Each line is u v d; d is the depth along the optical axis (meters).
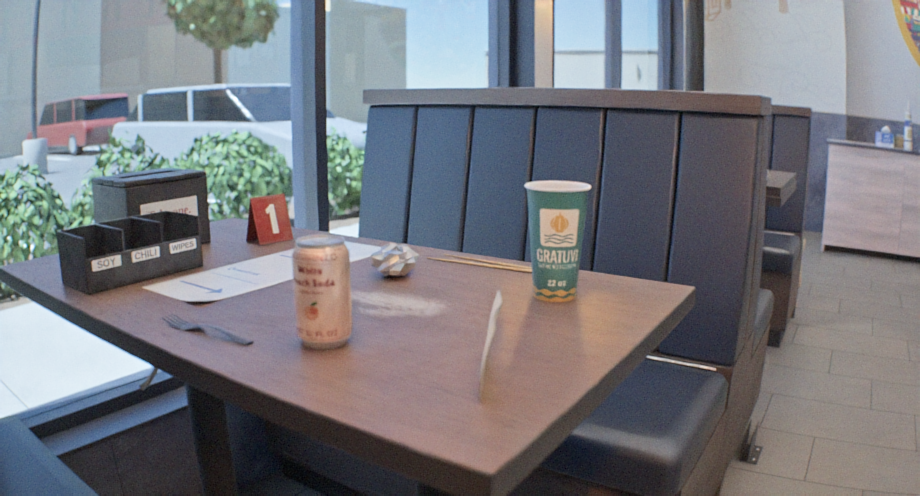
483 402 0.617
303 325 0.741
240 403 0.659
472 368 0.698
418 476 0.535
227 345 0.752
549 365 0.704
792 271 2.640
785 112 2.928
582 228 0.918
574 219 0.900
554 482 1.269
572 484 1.246
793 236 2.884
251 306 0.900
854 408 2.094
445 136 1.816
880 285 3.658
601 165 1.584
